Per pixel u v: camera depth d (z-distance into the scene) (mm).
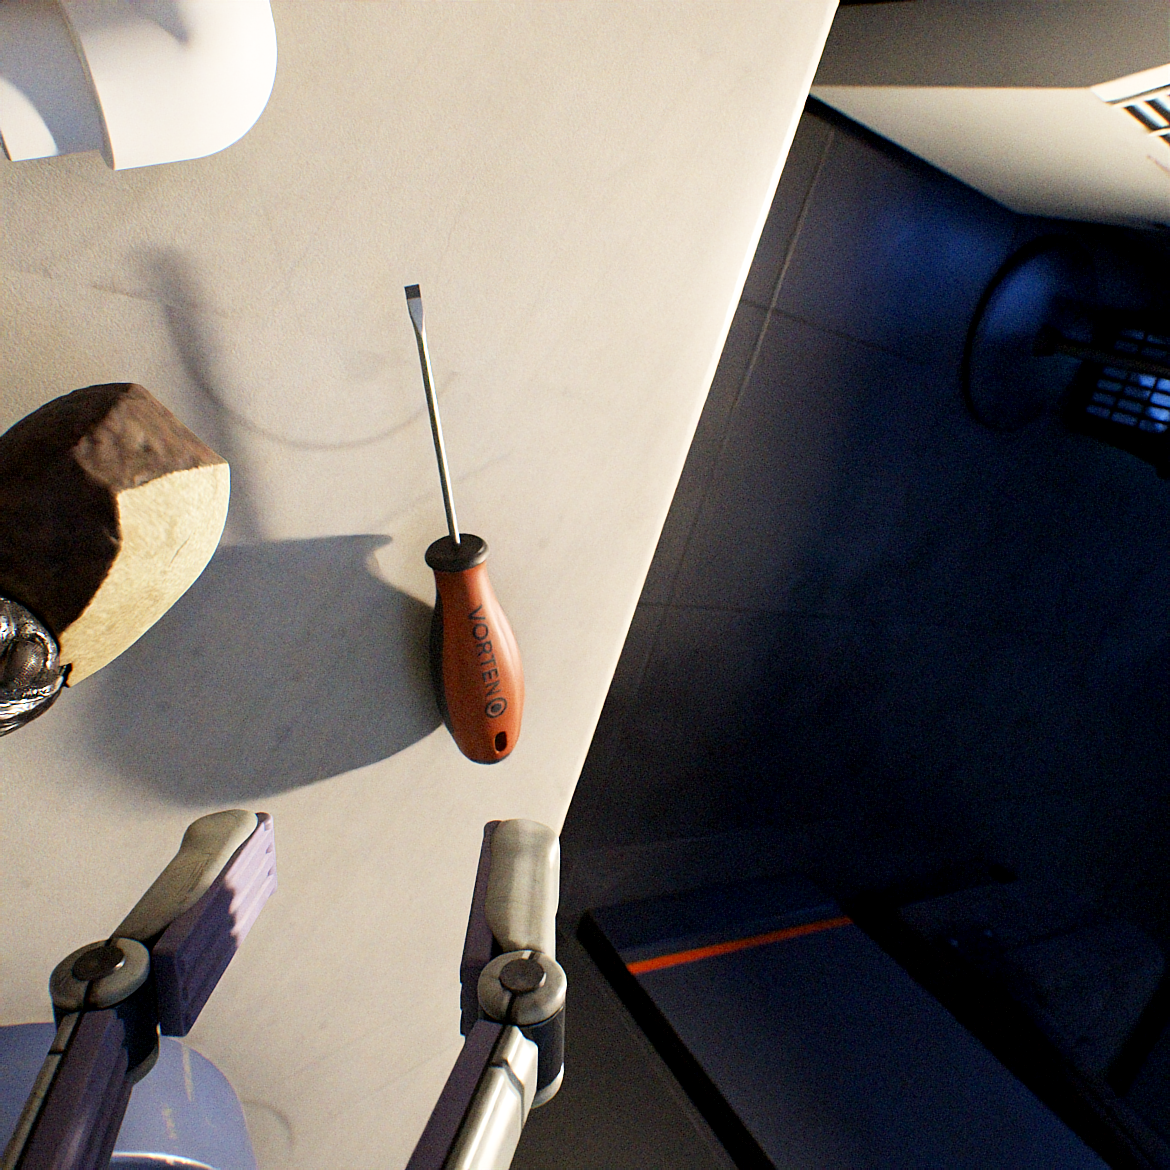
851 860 1998
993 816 2284
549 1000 121
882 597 1675
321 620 260
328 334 230
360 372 238
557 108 237
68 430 160
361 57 209
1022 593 1930
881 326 1398
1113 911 3053
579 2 230
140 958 125
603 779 1474
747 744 1637
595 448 286
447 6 214
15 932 249
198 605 240
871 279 1348
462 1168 98
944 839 2193
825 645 1642
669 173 262
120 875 259
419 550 268
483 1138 103
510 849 152
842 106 953
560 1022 124
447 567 251
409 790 301
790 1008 1502
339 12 203
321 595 257
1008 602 1915
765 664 1574
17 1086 242
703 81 256
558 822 345
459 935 341
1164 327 1600
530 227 246
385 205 224
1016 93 749
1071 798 2495
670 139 258
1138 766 2658
